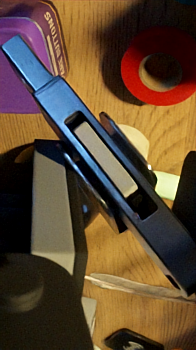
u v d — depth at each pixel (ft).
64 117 0.225
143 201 0.217
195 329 2.259
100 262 2.036
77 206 0.189
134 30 1.184
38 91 0.234
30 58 0.244
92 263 2.059
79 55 1.282
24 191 0.221
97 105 1.395
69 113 0.225
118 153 0.218
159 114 1.360
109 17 1.176
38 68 0.242
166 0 1.106
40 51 1.094
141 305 2.223
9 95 1.194
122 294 2.192
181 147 1.430
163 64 1.235
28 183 0.229
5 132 1.586
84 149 0.220
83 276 0.164
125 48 1.229
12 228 0.190
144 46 1.147
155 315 2.260
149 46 1.144
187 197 0.277
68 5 1.181
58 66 1.217
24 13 1.105
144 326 2.376
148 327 2.372
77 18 1.201
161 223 0.207
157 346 2.454
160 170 1.526
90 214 1.509
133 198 0.234
